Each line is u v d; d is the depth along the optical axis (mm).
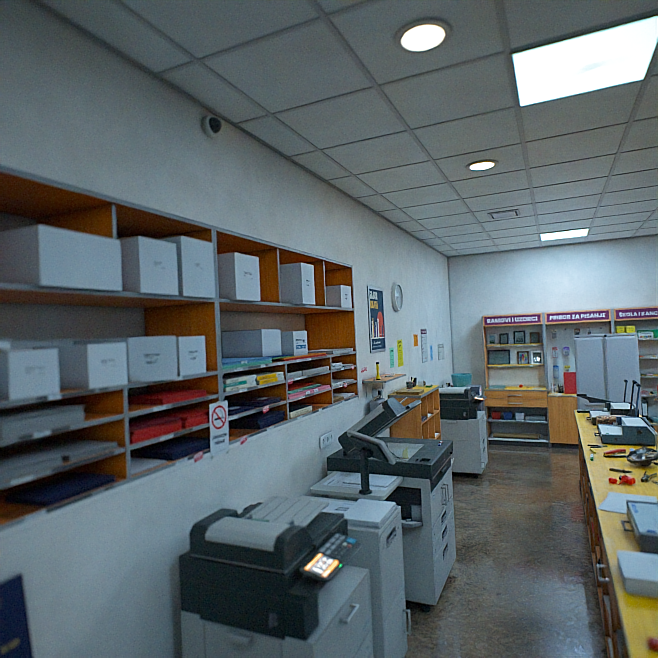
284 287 3320
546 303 7636
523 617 3101
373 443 2848
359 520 2479
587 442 3822
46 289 1696
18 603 1537
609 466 3168
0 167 1574
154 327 2706
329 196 3928
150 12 1790
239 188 2785
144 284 2076
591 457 3331
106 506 1877
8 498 1744
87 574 1790
